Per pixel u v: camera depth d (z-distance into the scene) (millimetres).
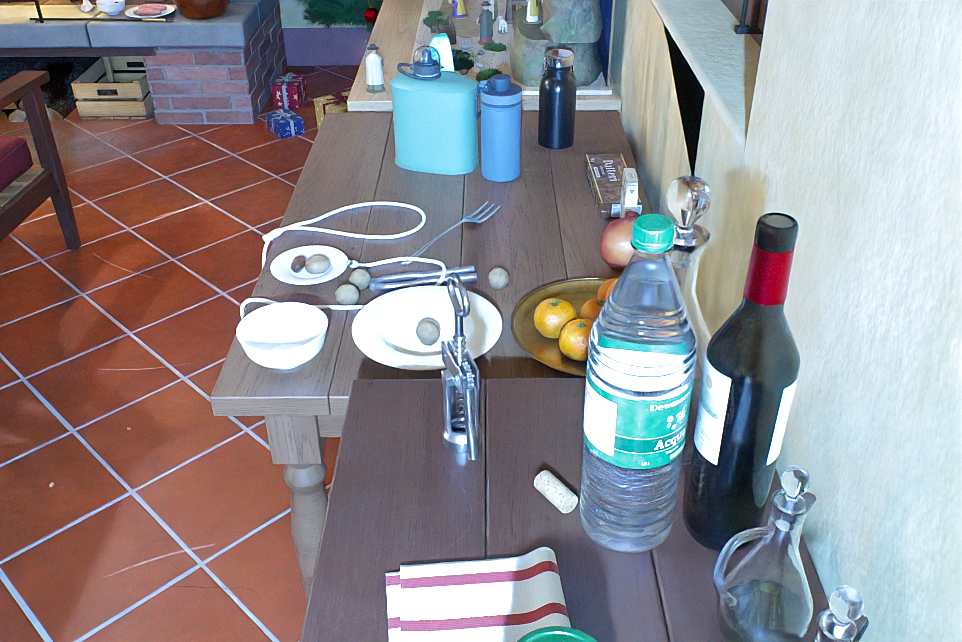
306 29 4614
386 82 2187
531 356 1238
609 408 743
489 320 1256
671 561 818
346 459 933
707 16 1595
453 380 901
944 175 621
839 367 809
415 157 1739
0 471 2158
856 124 768
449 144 1707
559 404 1007
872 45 736
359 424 980
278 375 1204
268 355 1164
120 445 2234
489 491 894
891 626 707
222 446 2230
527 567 801
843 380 800
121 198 3401
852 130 777
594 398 754
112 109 4048
